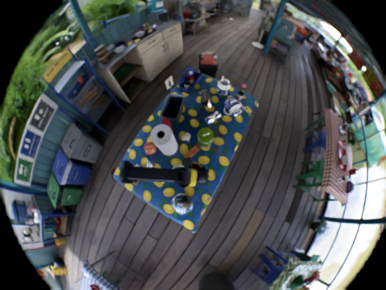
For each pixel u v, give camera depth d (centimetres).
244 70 211.5
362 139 204.9
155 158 86.7
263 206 145.7
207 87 104.2
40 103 54.5
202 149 88.8
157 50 153.7
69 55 61.5
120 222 136.8
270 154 165.0
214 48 233.4
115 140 168.6
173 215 76.5
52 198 80.2
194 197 80.1
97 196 144.6
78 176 126.2
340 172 83.0
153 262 121.9
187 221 75.6
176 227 138.7
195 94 101.8
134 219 139.3
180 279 114.5
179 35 167.1
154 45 142.0
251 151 166.1
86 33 61.8
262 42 253.2
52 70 50.3
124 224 136.2
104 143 167.3
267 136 172.6
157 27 132.3
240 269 119.3
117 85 135.4
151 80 190.2
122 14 311.6
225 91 93.3
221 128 93.3
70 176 109.7
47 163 94.6
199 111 97.1
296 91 204.8
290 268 62.9
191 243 133.0
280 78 212.5
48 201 97.6
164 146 68.2
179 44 186.4
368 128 149.8
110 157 161.4
